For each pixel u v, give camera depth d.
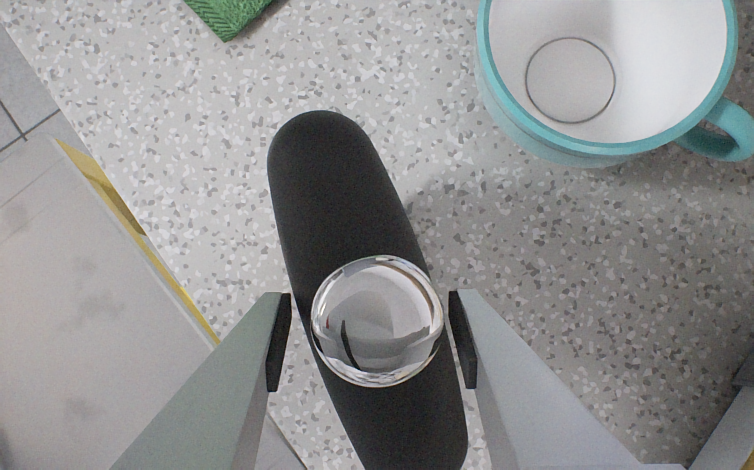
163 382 0.430
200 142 0.319
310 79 0.321
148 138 0.320
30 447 0.427
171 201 0.316
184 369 0.430
